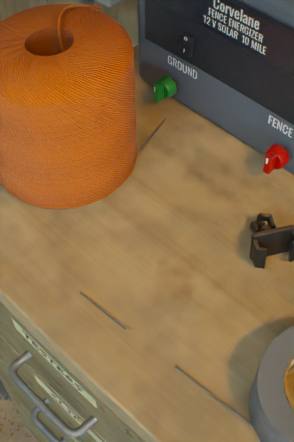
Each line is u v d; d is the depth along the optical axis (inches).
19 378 26.36
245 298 23.26
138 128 28.92
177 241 24.93
